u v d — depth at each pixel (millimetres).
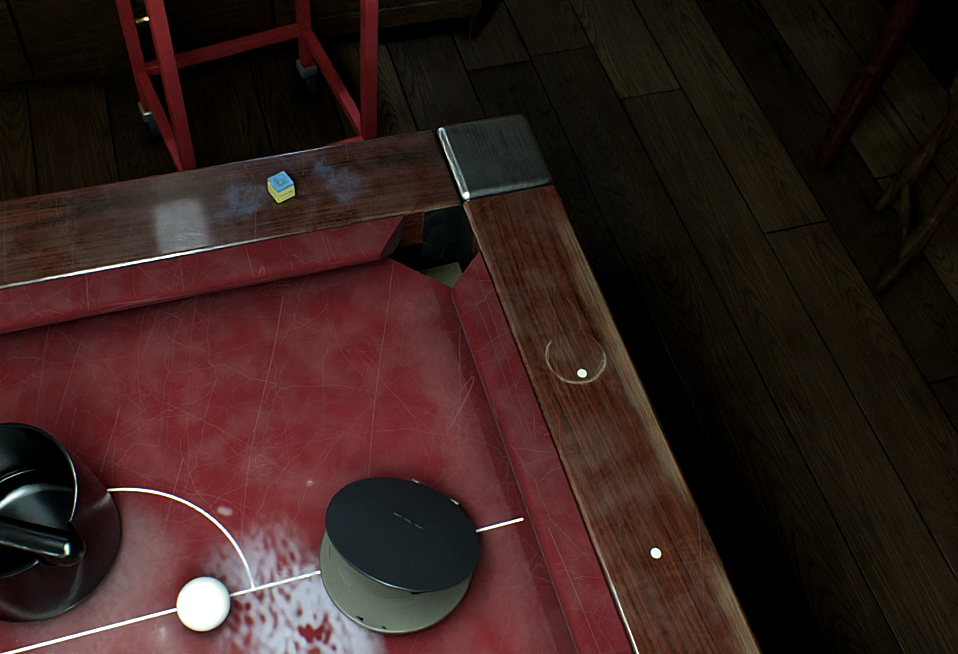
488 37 2568
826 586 1865
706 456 1987
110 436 1043
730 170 2394
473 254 1191
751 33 2657
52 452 955
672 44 2610
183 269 1111
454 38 2556
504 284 1132
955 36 2717
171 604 957
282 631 952
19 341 1092
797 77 2582
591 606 948
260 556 989
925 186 2417
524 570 1003
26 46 2169
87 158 2256
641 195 2330
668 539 987
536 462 1022
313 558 992
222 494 1019
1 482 982
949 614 1856
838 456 2011
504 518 1030
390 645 953
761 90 2546
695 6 2696
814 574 1875
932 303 2233
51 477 1001
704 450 1994
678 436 2006
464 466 1057
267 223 1151
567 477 1016
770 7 2719
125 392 1070
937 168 2452
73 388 1068
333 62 2477
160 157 2275
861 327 2183
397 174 1205
